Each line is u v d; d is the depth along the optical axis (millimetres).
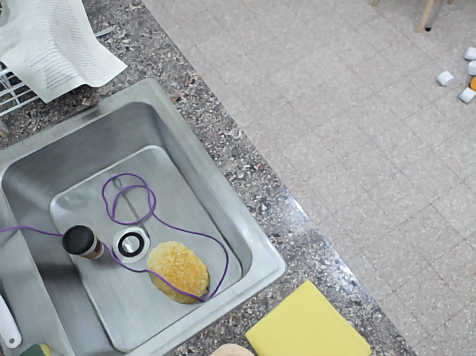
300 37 2018
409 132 1767
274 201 707
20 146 765
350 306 629
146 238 858
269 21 2069
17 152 760
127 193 906
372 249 1550
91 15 911
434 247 1548
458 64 1919
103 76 833
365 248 1553
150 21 898
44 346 600
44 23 742
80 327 687
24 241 688
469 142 1738
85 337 682
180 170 918
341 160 1717
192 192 902
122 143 896
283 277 650
